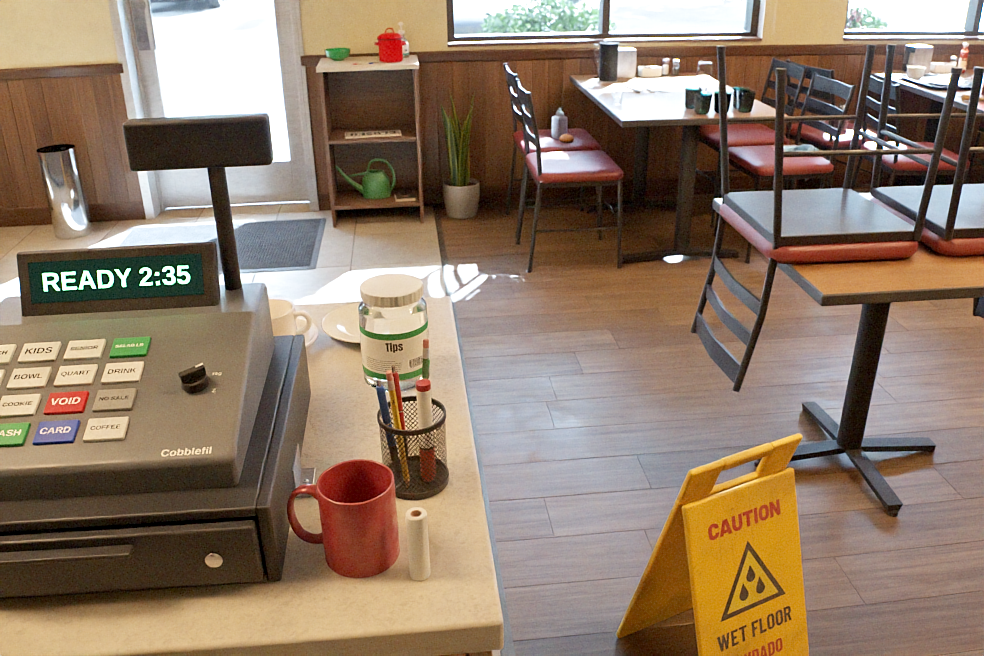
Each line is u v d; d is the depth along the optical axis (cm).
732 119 234.6
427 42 466.4
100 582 85.1
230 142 101.0
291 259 425.3
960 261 215.1
